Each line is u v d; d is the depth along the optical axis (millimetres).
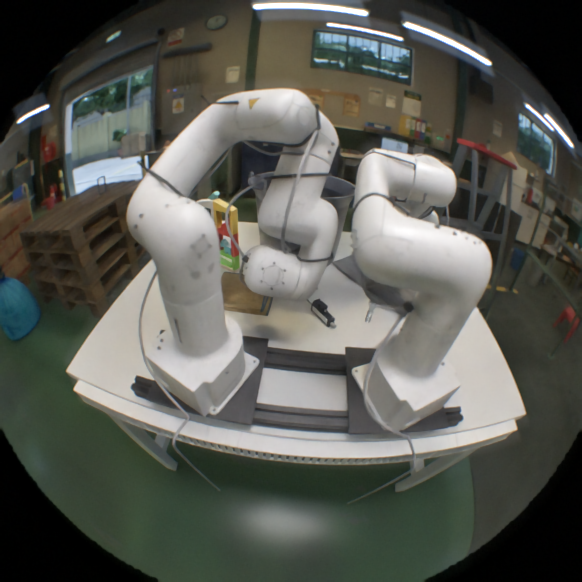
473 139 3107
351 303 645
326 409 408
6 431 417
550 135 2325
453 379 328
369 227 255
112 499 600
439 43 2134
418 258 236
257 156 3219
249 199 3600
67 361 1147
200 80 3019
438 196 361
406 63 2604
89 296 1400
